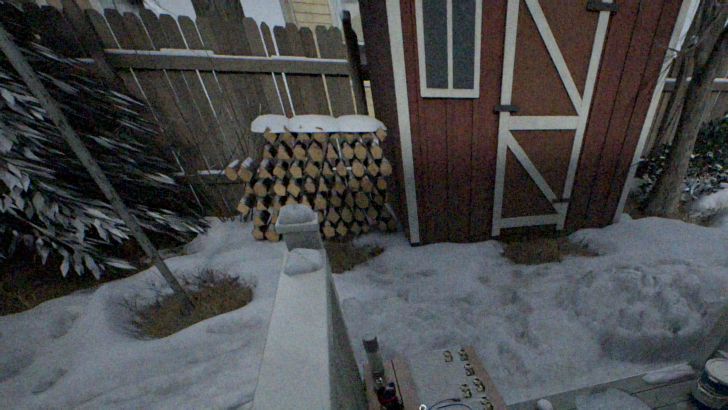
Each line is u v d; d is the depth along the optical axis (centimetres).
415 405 102.9
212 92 339.2
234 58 326.2
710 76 348.5
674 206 441.8
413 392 107.2
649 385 190.5
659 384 191.3
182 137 354.6
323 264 79.3
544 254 316.3
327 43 341.4
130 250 317.4
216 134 360.6
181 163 368.3
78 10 278.2
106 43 300.3
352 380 121.3
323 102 371.2
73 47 295.4
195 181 379.3
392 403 95.7
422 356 121.1
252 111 357.8
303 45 338.0
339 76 360.6
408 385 109.7
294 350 53.5
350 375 119.4
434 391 107.6
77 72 302.9
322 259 81.6
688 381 193.8
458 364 118.3
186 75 325.6
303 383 47.6
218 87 338.1
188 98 336.8
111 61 304.6
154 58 311.0
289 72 344.2
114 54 302.5
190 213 394.8
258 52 331.0
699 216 428.2
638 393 185.3
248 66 332.6
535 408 175.2
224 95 344.1
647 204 441.8
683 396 184.1
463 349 123.6
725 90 495.9
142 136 336.9
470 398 105.5
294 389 46.7
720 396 165.3
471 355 122.7
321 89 363.7
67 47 294.4
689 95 365.1
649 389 188.4
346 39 335.3
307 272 75.5
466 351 123.8
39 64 293.6
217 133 360.3
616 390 186.5
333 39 340.9
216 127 356.9
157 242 314.9
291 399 45.2
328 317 62.0
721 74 482.8
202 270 269.8
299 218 81.4
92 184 355.0
